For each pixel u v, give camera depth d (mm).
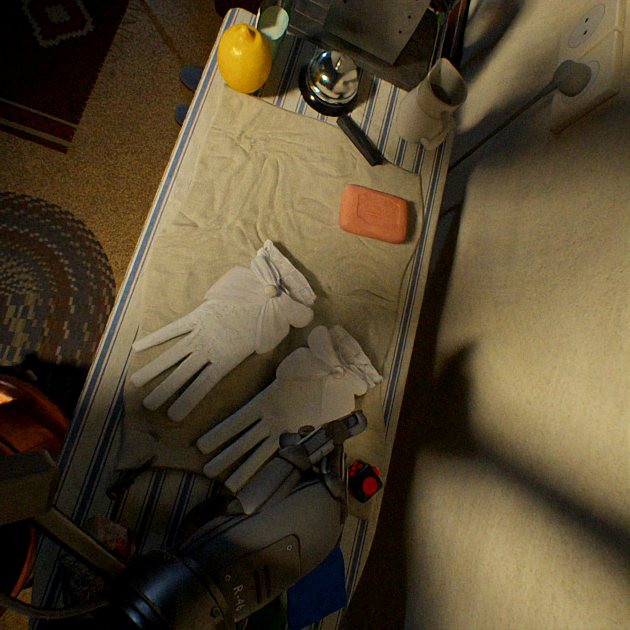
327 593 406
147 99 1299
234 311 427
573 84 459
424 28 607
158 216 432
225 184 460
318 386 444
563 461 362
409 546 536
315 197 493
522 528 381
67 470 373
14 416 803
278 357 451
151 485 394
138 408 398
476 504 446
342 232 497
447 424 540
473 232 622
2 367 976
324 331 446
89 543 145
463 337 566
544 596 340
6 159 1146
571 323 399
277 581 185
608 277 375
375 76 551
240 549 176
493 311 520
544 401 402
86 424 384
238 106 478
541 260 465
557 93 505
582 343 380
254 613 271
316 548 198
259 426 423
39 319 1113
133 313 411
